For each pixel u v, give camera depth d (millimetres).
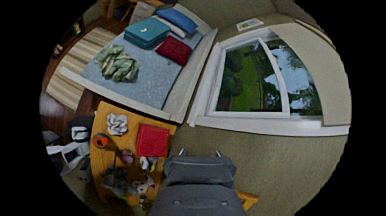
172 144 605
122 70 439
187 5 589
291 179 80
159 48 659
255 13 441
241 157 266
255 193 135
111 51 319
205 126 468
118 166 305
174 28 732
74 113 379
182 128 603
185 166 100
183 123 620
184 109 573
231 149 312
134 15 459
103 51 304
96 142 215
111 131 309
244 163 244
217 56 748
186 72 825
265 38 448
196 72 652
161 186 464
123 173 299
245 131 297
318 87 92
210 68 652
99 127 285
